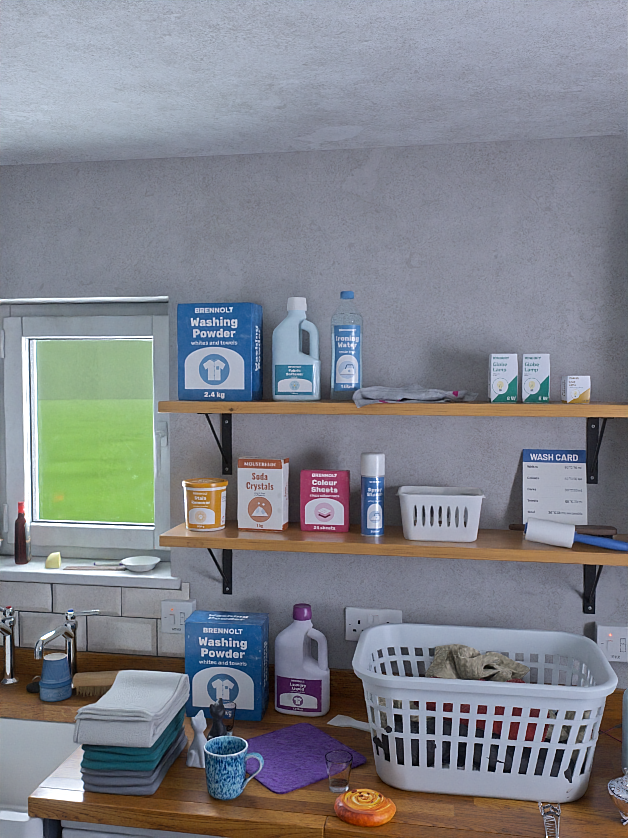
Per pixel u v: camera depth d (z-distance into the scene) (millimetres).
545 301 1976
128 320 2315
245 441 2133
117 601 2214
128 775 1615
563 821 1527
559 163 1953
